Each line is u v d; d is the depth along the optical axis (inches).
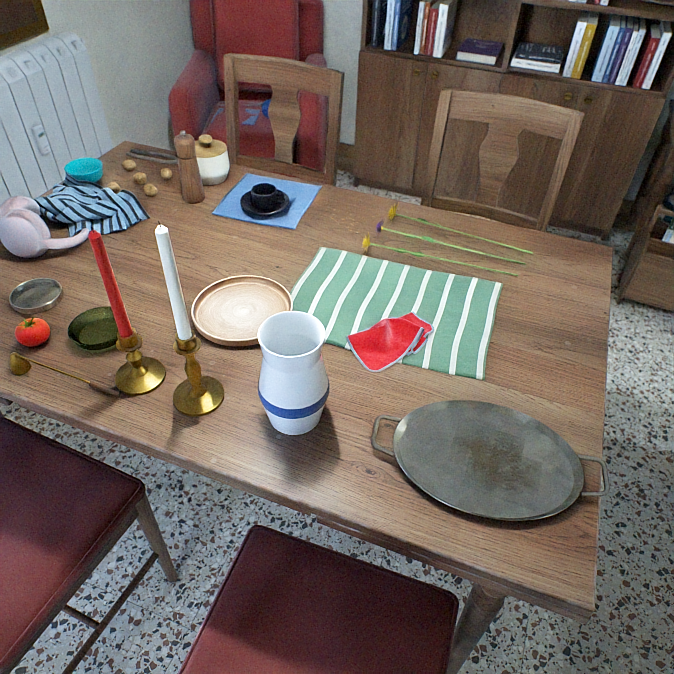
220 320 43.59
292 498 33.19
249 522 63.89
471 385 39.92
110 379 39.42
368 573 42.06
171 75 110.76
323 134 103.54
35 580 41.00
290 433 36.28
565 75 91.99
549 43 98.72
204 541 62.13
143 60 102.22
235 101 73.96
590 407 38.76
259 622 39.32
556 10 95.21
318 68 67.98
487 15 99.40
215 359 41.08
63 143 85.26
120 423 36.72
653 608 58.24
